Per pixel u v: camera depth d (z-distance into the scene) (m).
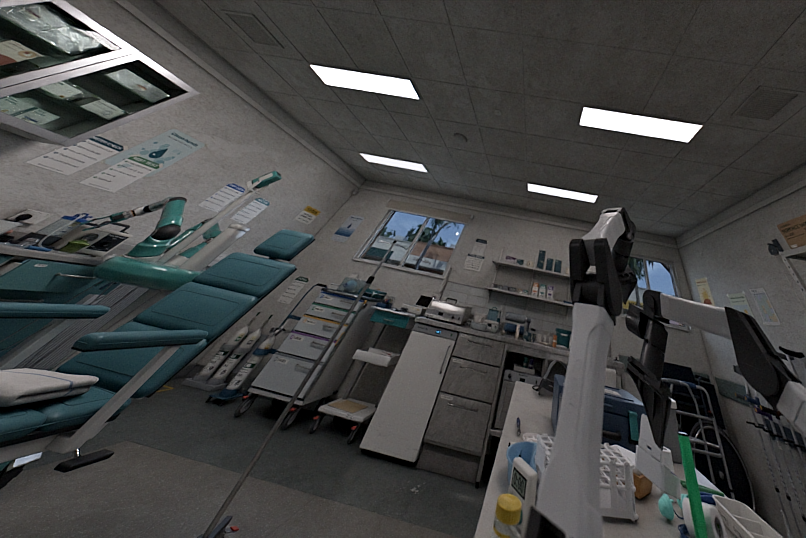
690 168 2.359
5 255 1.271
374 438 1.874
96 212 1.760
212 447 1.590
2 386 0.736
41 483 1.159
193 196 2.225
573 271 0.426
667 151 2.217
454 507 1.538
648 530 0.451
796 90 1.527
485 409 2.022
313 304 2.488
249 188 1.945
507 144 2.586
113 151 1.789
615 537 0.419
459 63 1.820
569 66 1.679
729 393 2.393
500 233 3.694
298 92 2.498
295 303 2.853
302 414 2.168
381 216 3.751
